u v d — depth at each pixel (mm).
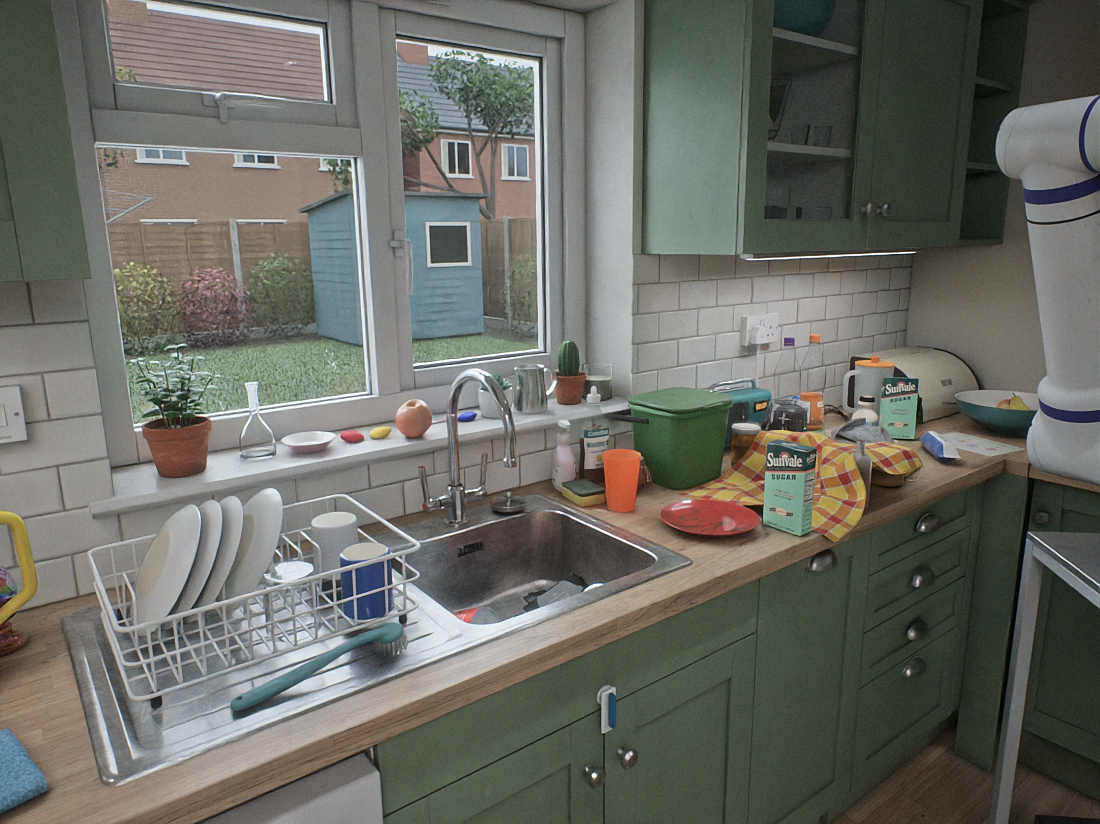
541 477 1837
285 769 878
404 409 1604
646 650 1294
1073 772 2046
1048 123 1228
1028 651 1604
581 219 2013
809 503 1482
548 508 1653
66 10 1280
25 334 1167
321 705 963
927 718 2047
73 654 1089
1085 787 2028
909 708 1986
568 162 1957
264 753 878
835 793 1797
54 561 1242
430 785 1061
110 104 1357
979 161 2467
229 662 1011
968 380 2514
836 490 1638
